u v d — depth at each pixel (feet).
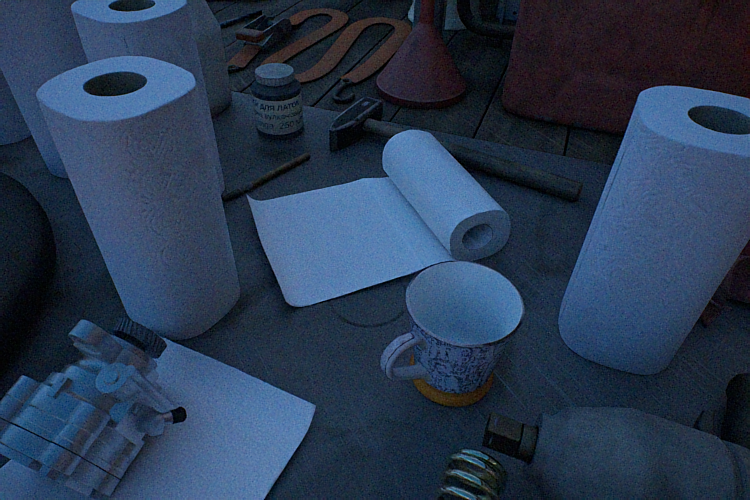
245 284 1.850
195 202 1.430
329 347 1.650
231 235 2.050
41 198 2.198
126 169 1.245
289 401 1.442
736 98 1.324
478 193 1.912
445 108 2.924
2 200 1.881
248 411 1.458
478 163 2.381
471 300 1.550
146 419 1.245
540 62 2.625
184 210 1.405
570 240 2.079
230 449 1.371
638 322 1.474
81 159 1.256
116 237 1.404
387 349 1.306
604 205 1.424
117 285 1.603
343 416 1.470
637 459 1.072
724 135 1.178
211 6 4.159
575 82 2.624
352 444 1.408
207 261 1.560
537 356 1.645
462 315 1.589
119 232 1.380
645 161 1.230
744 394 1.417
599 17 2.412
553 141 2.675
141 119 1.192
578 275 1.580
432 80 2.876
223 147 2.547
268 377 1.561
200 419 1.438
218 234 1.566
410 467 1.365
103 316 1.724
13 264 1.638
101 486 1.224
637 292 1.416
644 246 1.329
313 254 1.961
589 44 2.496
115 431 1.207
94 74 1.338
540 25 2.527
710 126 1.321
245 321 1.722
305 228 2.071
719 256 1.285
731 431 1.318
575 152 2.598
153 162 1.267
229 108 2.856
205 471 1.325
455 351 1.296
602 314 1.514
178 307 1.566
